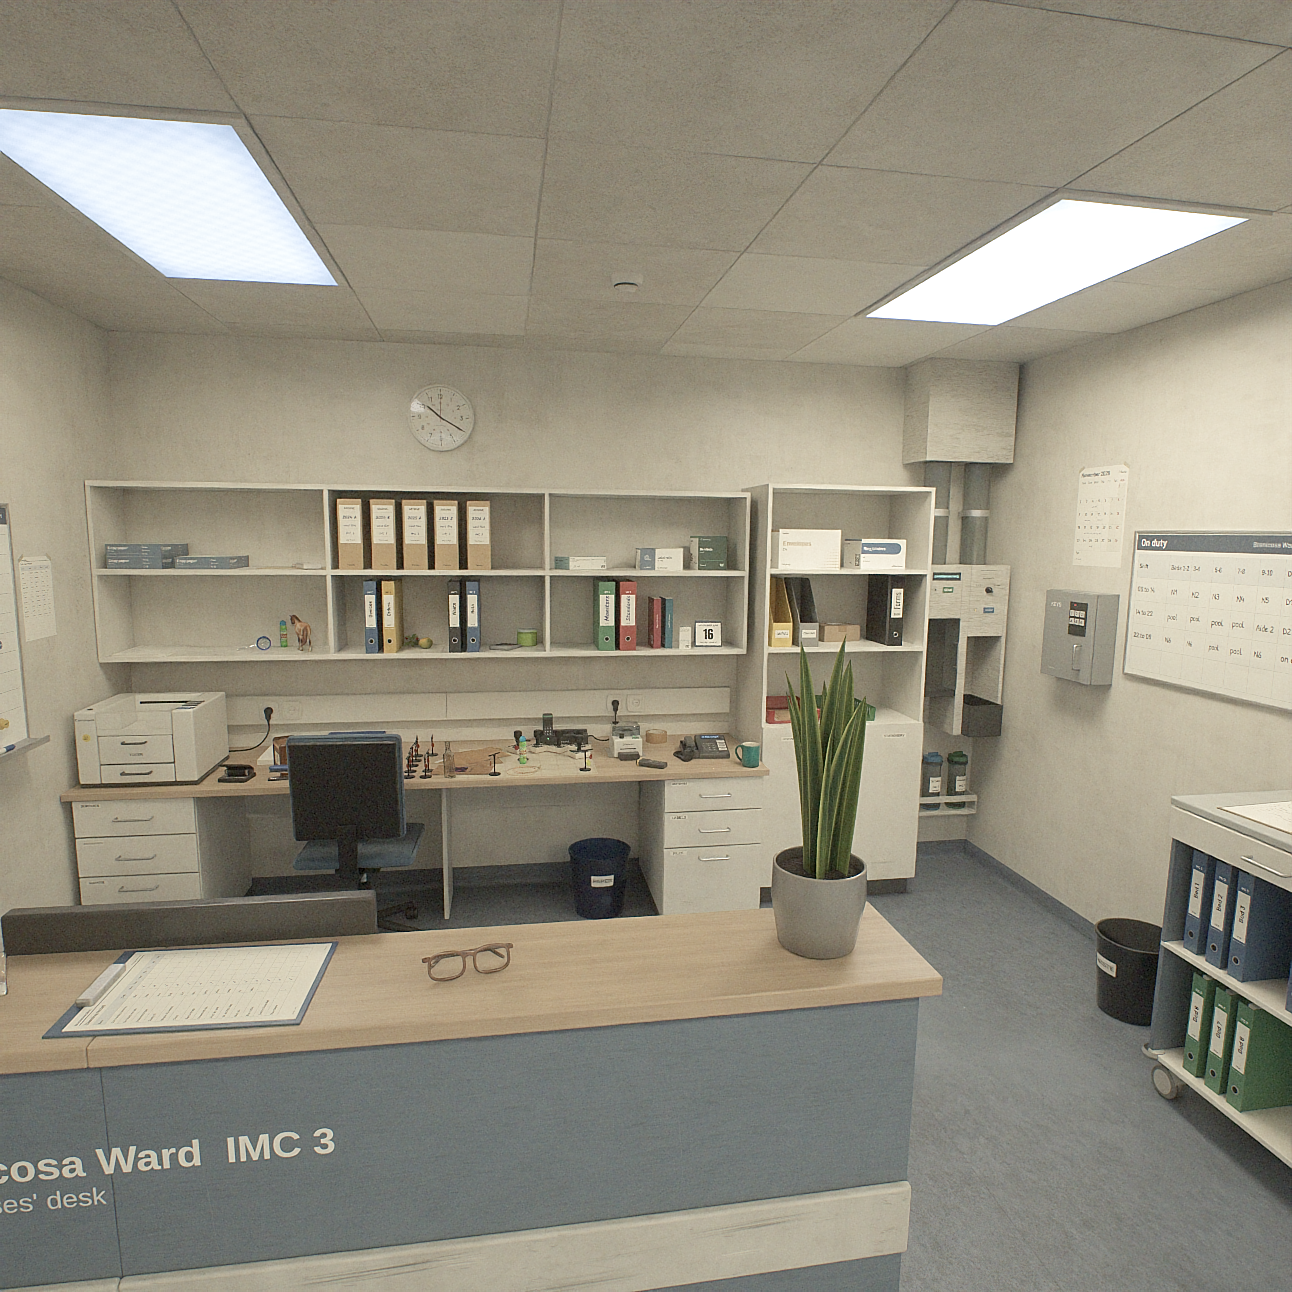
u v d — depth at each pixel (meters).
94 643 3.432
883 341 3.631
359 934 1.352
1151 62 1.463
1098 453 3.546
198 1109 1.109
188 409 3.661
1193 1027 2.498
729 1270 1.266
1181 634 3.103
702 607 4.186
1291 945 2.345
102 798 3.166
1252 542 2.797
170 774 3.252
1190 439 3.062
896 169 1.924
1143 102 1.601
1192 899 2.501
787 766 3.888
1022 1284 1.954
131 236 2.386
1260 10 1.308
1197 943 2.484
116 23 1.382
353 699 3.910
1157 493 3.225
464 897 4.042
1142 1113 2.550
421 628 3.965
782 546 3.837
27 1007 1.127
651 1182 1.241
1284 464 2.687
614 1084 1.208
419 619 3.957
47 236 2.404
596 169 1.946
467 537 3.661
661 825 3.640
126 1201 1.109
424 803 4.023
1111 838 3.498
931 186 2.014
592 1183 1.224
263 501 3.767
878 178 1.975
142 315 3.303
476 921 3.793
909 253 2.498
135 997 1.150
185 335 3.617
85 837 3.228
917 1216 2.156
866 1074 1.279
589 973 1.244
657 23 1.381
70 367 3.254
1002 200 2.090
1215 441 2.952
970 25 1.370
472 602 3.694
